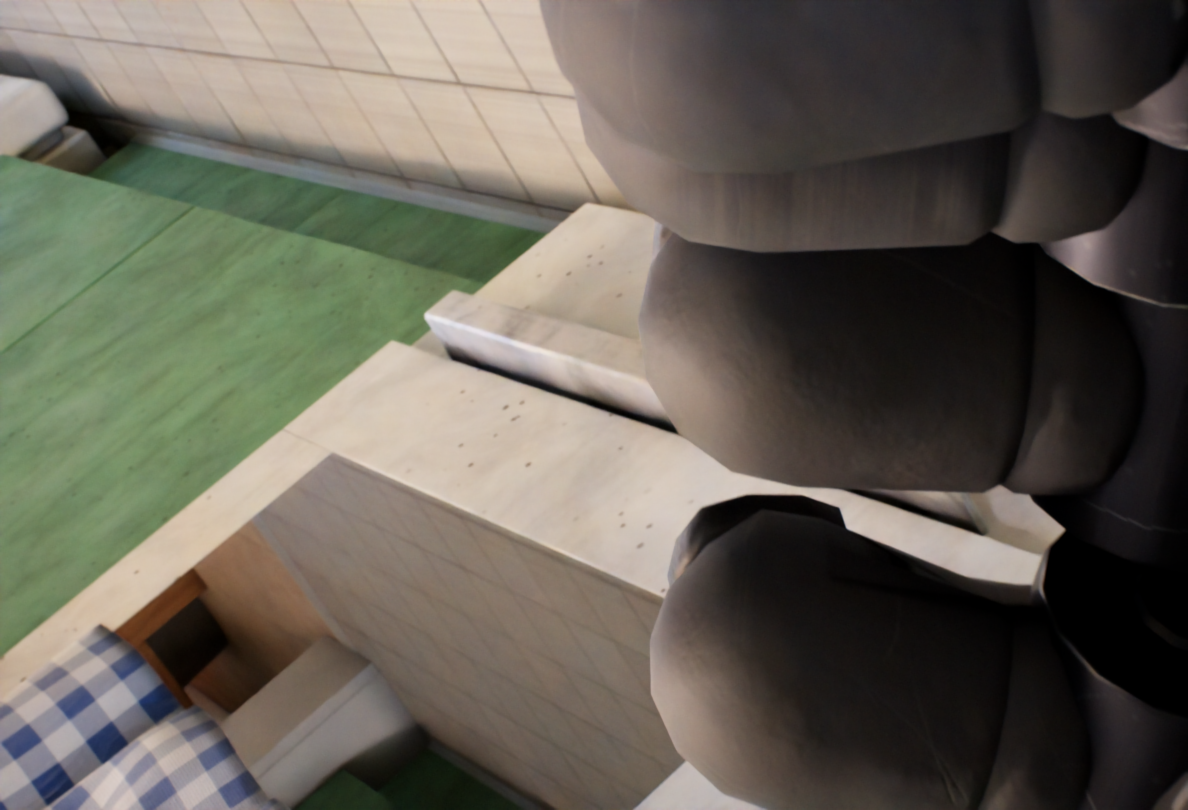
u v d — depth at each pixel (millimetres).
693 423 102
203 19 1993
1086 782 107
